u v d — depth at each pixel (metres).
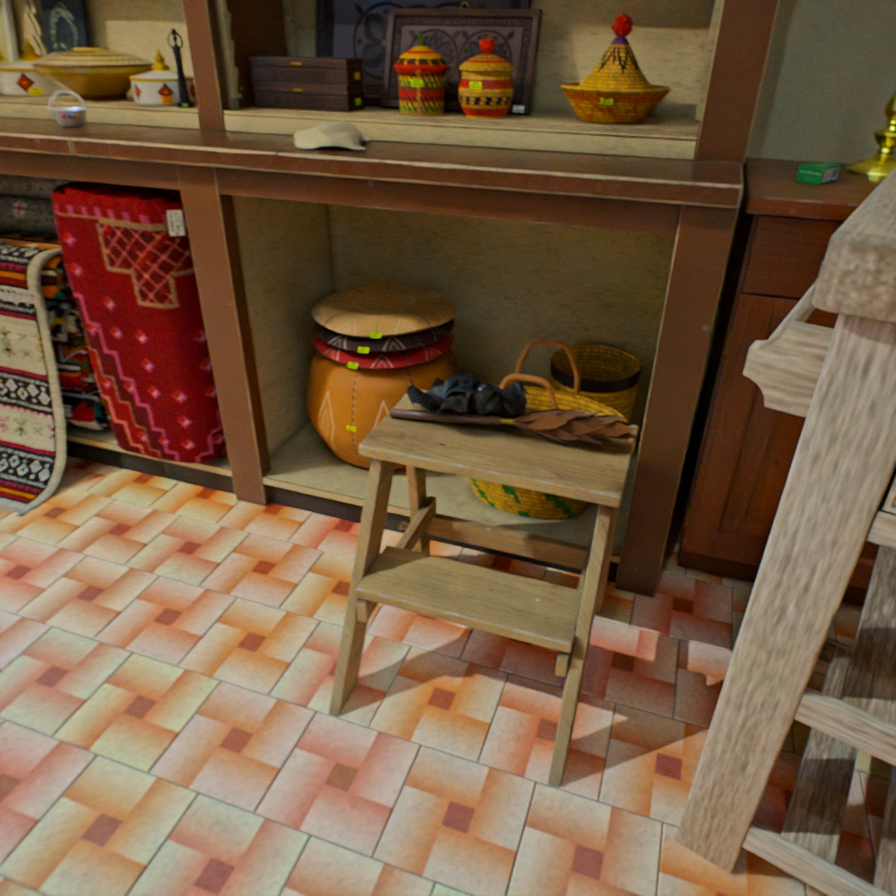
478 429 1.222
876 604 0.939
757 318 1.220
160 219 1.427
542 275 1.744
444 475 1.732
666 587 1.523
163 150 1.328
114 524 1.690
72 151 1.400
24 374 1.755
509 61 1.469
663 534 1.406
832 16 1.324
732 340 1.253
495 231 1.730
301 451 1.822
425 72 1.397
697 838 1.011
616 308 1.722
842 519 0.693
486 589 1.190
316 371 1.675
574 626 1.118
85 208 1.451
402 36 1.528
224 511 1.742
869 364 0.621
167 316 1.524
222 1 1.406
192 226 1.425
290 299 1.753
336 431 1.654
